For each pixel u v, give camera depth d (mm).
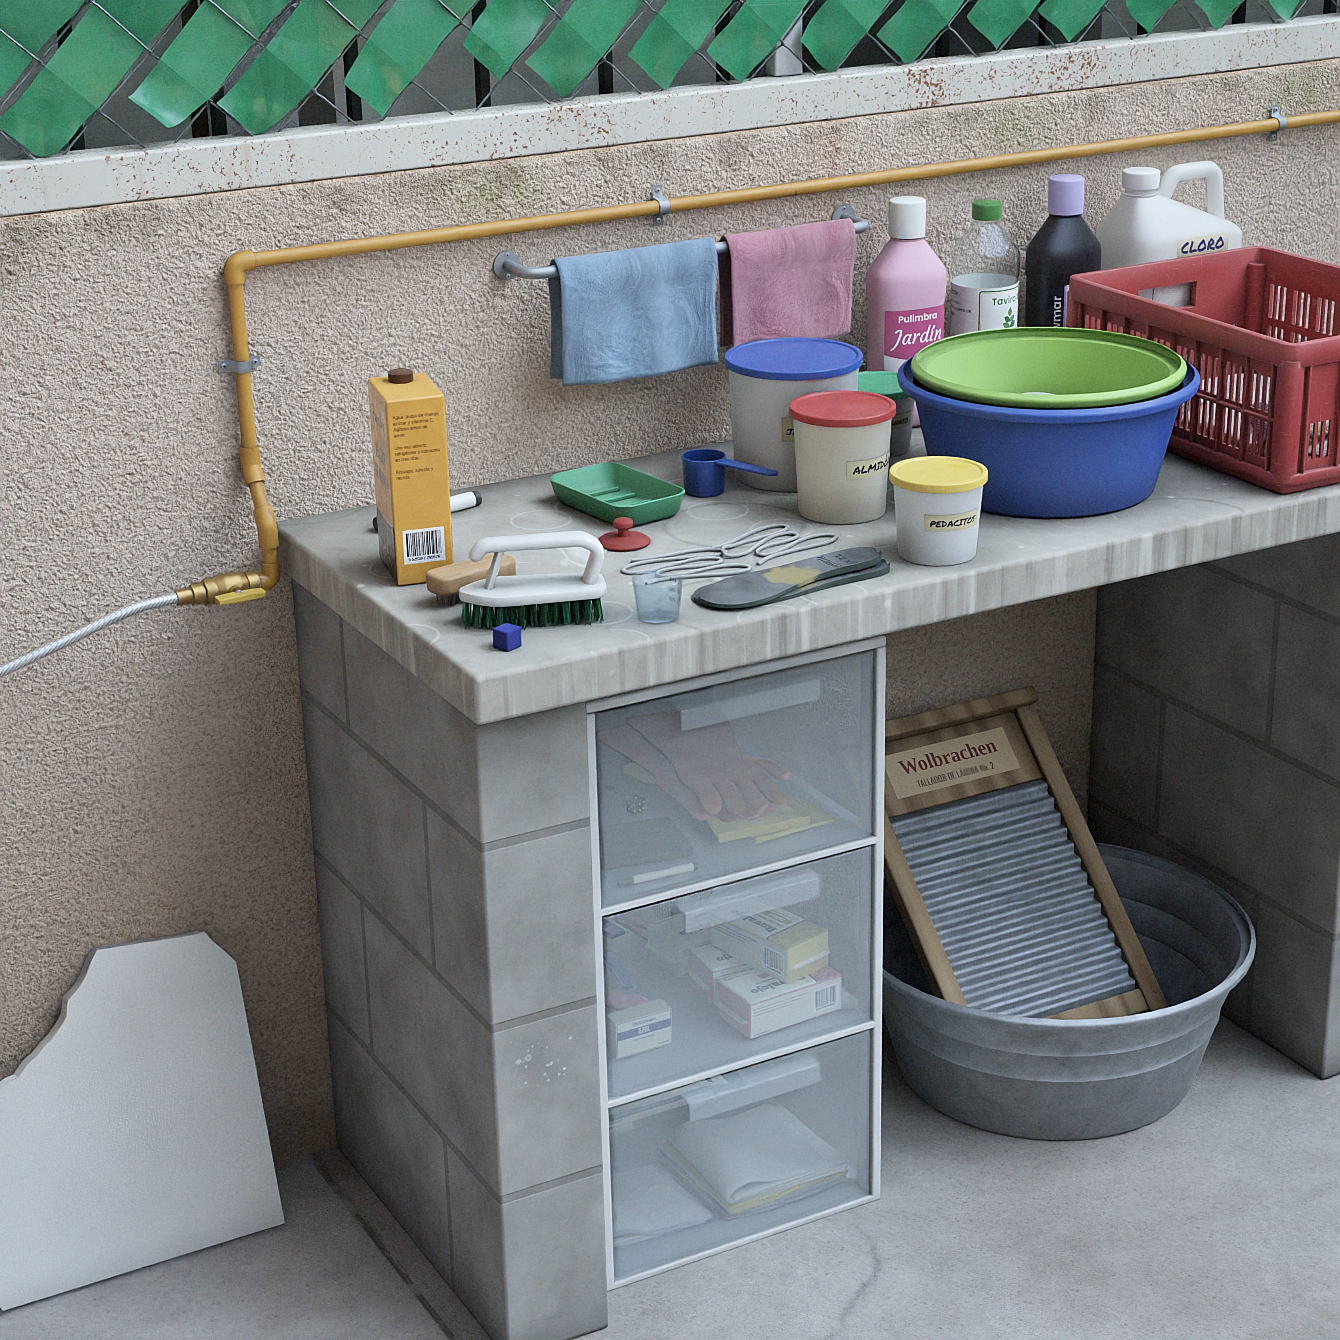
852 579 2584
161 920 2902
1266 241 3372
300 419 2788
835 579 2580
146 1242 2878
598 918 2658
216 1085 2912
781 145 2971
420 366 2838
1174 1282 2824
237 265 2674
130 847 2854
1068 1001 3216
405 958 2752
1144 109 3207
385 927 2790
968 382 2924
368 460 2843
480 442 2904
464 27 2950
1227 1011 3350
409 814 2652
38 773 2773
